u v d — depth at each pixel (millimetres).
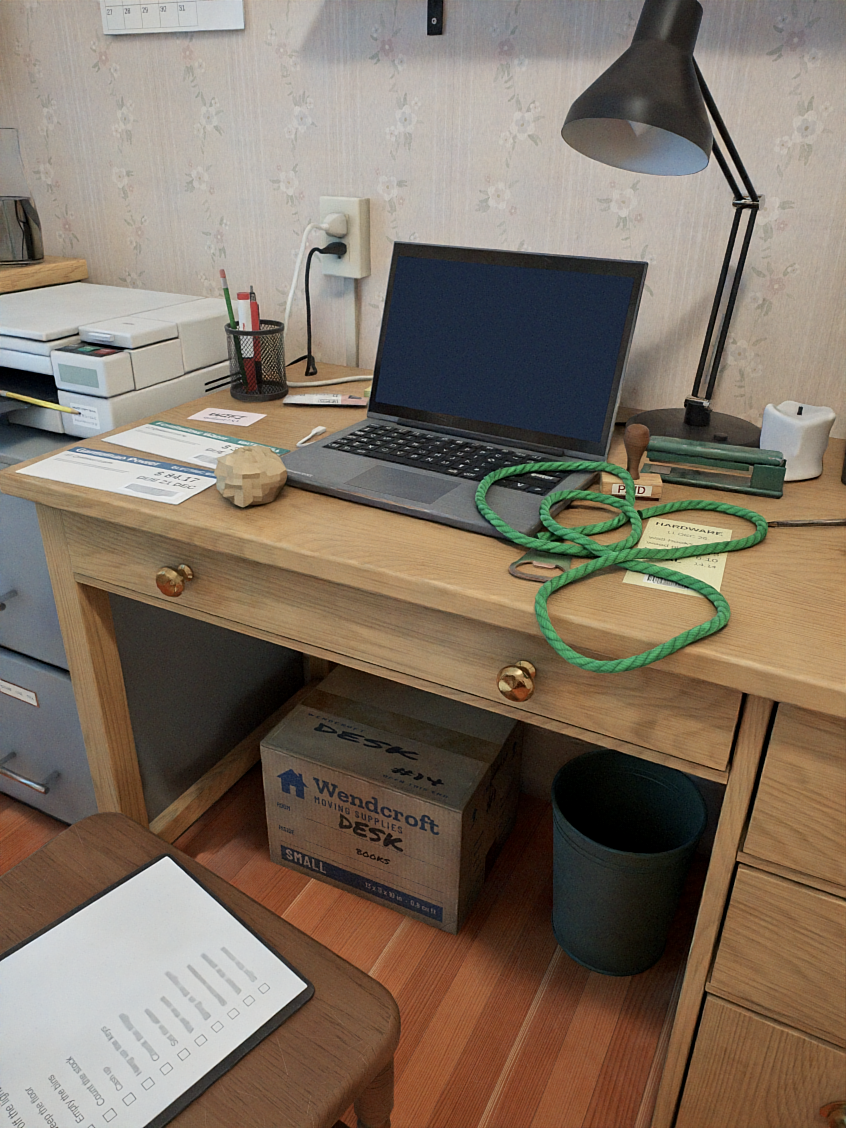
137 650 1265
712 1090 836
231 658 1483
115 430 1067
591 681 711
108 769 1120
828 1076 762
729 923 745
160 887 803
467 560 757
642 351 1183
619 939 1198
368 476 900
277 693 1644
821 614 681
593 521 838
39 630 1239
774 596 707
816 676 602
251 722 1584
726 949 758
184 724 1405
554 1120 1058
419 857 1262
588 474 916
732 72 1007
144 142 1423
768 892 713
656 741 705
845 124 977
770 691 618
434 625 765
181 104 1363
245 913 784
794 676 606
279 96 1281
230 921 770
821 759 643
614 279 922
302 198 1330
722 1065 817
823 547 793
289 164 1317
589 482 910
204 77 1325
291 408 1163
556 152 1132
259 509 852
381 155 1244
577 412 954
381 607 785
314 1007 701
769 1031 773
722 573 741
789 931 719
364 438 1007
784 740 651
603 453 944
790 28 965
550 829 1501
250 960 734
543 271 958
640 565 735
